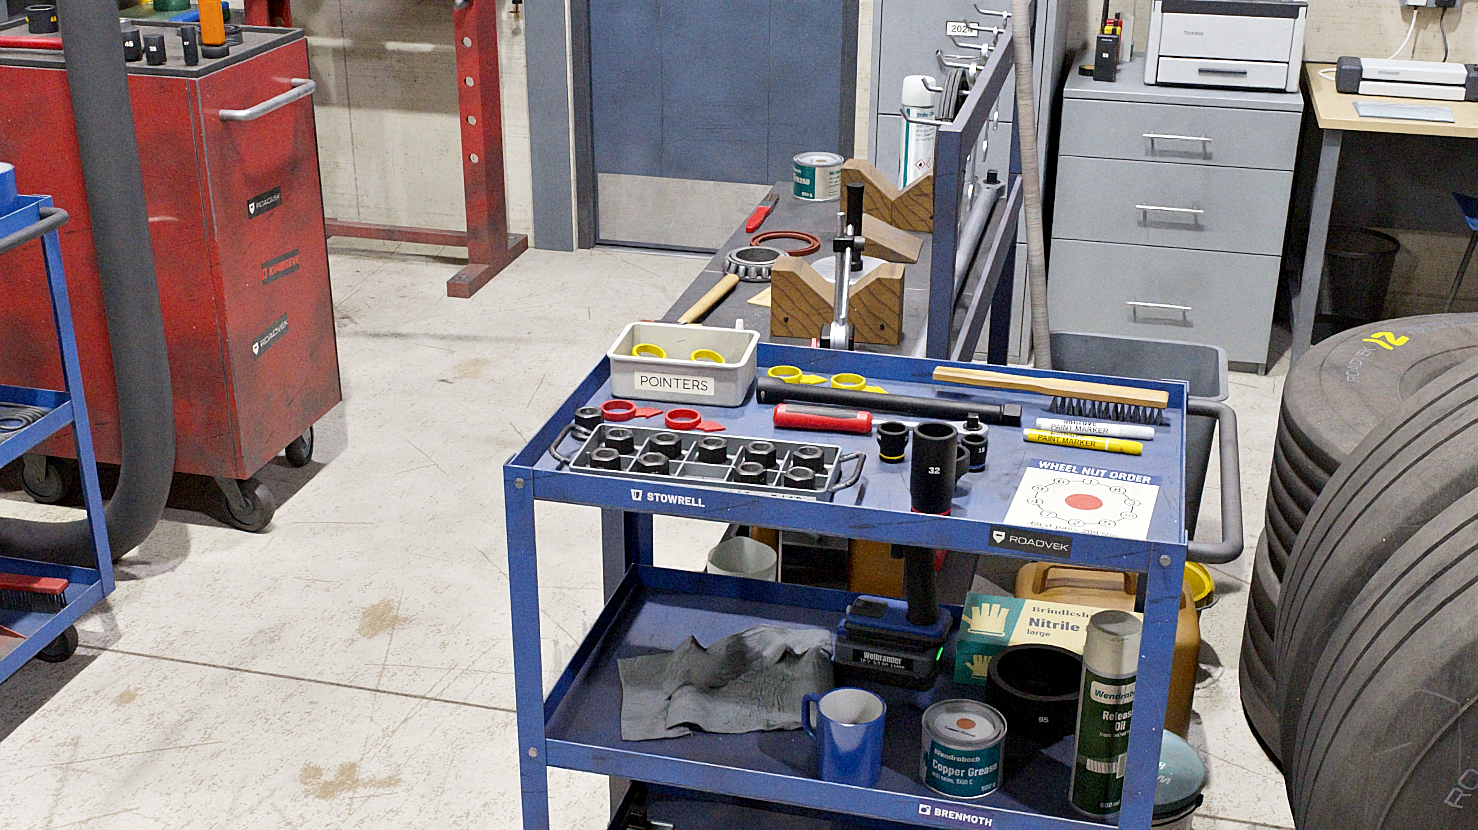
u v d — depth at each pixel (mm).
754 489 1827
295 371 3631
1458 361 2942
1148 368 3318
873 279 2539
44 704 2987
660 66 5143
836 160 3286
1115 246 4399
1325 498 2224
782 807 2494
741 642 2216
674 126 5208
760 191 5221
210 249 3279
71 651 3096
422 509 3702
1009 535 1737
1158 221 4345
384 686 3049
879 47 4276
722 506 1808
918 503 1803
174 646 3170
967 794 1942
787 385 2099
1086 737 1886
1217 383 3147
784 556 3123
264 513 3552
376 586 3385
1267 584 2840
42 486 3692
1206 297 4392
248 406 3451
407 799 2741
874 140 4373
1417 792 1736
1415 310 4815
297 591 3365
